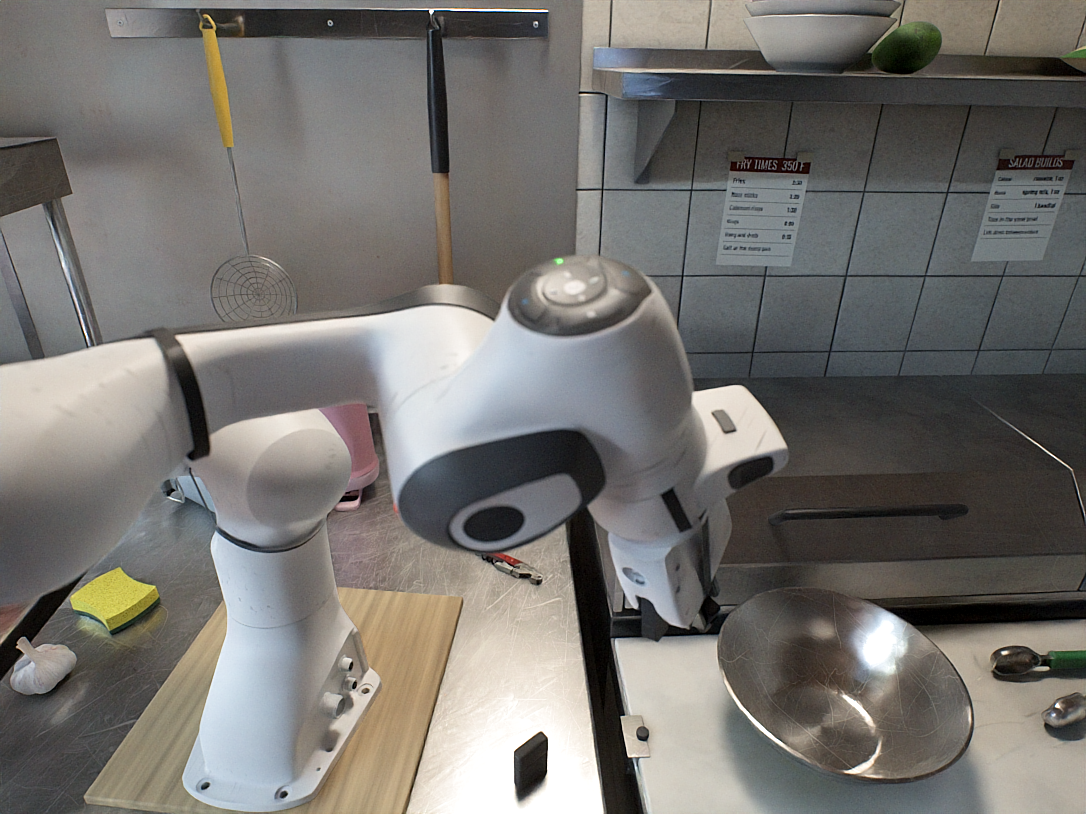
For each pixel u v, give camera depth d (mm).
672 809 647
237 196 1053
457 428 336
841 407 1028
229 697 659
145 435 333
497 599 918
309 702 670
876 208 1200
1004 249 1242
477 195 1148
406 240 1176
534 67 1063
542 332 316
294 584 654
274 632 669
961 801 656
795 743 710
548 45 1049
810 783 672
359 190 1133
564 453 336
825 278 1255
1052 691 773
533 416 333
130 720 741
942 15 1063
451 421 338
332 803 650
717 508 500
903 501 852
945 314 1302
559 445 336
